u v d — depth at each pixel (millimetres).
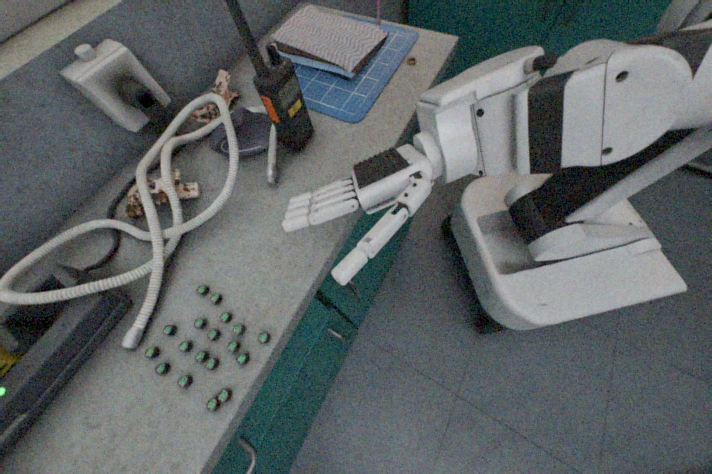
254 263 341
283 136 392
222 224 372
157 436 267
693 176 1225
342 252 402
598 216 817
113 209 397
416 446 882
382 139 415
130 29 387
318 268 331
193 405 277
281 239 353
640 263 709
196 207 389
